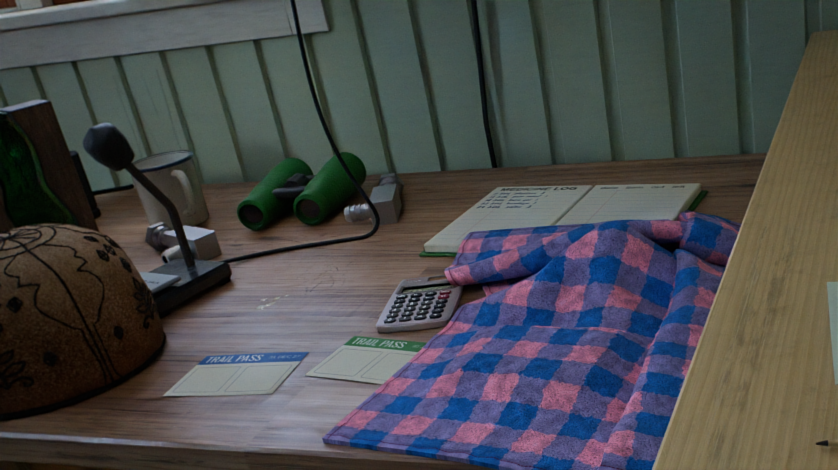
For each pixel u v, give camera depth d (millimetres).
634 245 825
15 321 795
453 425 694
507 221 1060
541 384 703
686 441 385
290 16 1324
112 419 797
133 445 757
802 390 406
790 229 572
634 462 602
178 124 1476
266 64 1387
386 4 1280
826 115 783
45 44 1476
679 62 1201
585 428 662
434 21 1270
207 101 1440
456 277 916
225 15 1355
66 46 1465
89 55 1459
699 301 771
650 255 824
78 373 827
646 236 863
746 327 466
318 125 1399
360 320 906
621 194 1085
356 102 1362
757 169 1133
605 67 1233
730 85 1188
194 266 1057
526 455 644
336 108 1376
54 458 797
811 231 564
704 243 831
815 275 508
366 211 1160
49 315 805
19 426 812
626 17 1189
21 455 809
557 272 831
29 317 798
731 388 416
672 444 384
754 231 578
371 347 845
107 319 839
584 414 675
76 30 1446
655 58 1201
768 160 699
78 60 1488
